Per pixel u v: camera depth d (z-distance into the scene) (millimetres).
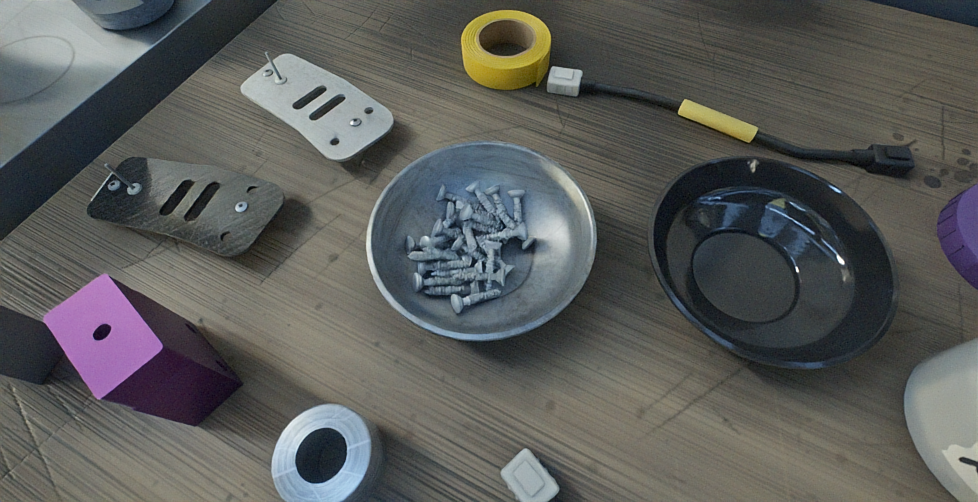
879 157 280
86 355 178
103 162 305
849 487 206
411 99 327
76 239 277
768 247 262
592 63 341
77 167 346
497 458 215
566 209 258
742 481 208
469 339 210
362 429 195
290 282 260
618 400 226
